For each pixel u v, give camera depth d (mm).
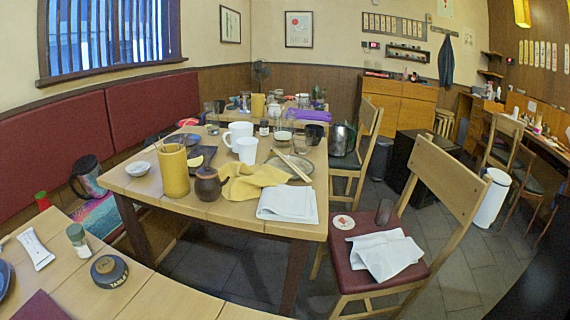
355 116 3088
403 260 558
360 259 619
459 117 2485
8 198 568
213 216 516
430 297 712
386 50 2646
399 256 580
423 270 511
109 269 302
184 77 1792
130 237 744
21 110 640
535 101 960
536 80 962
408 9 2348
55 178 820
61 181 854
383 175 1861
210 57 2254
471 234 1000
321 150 843
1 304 159
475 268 735
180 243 1276
